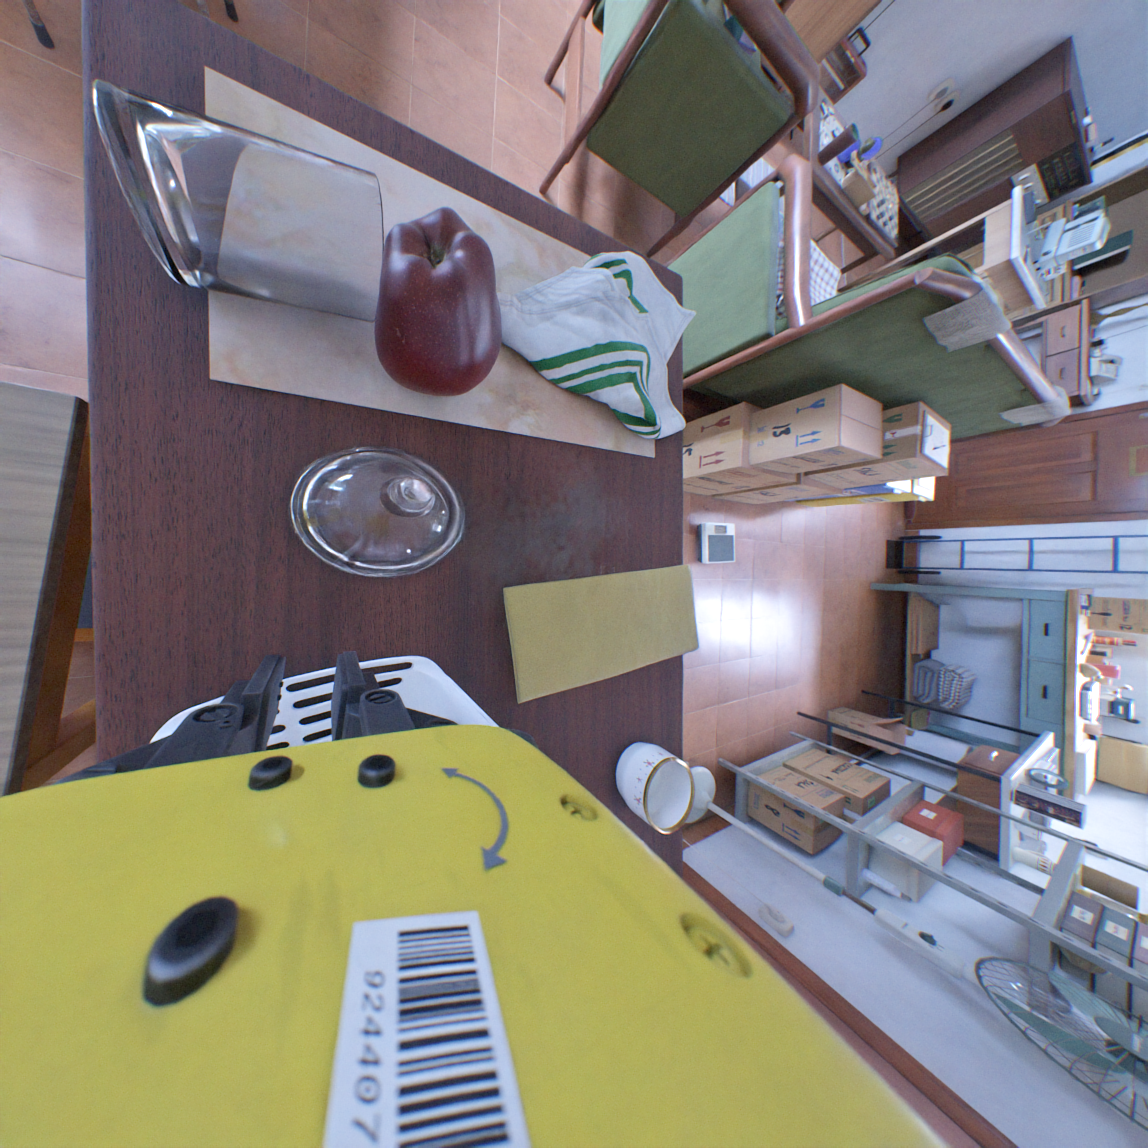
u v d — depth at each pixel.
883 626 2.782
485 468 0.240
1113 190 2.149
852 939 1.210
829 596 2.360
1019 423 1.469
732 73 0.955
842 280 2.410
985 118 2.013
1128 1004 0.960
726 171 1.191
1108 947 0.990
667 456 0.323
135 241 0.160
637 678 0.308
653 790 0.309
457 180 0.229
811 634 2.251
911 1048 0.937
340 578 0.199
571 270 0.263
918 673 2.541
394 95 1.055
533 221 0.256
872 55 1.881
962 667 2.490
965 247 2.768
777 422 1.188
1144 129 2.159
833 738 2.402
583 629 0.277
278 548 0.186
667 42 0.901
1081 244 1.442
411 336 0.154
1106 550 2.208
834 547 2.387
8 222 0.714
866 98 2.053
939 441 1.258
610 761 0.294
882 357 1.043
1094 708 1.977
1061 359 2.207
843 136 1.222
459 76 1.148
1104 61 1.879
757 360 1.079
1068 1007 0.894
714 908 1.315
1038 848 1.535
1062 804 1.386
